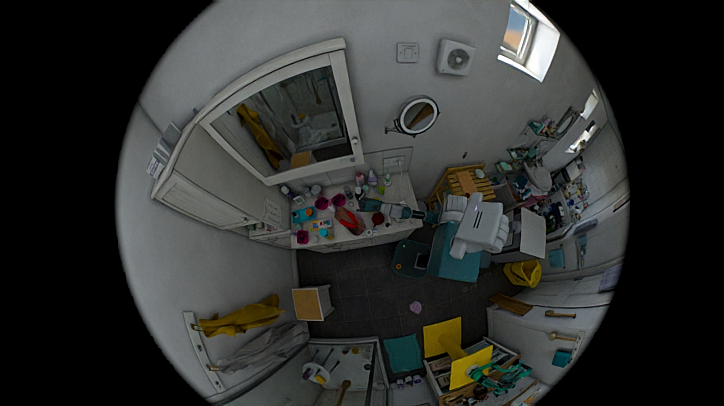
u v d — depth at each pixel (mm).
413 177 1399
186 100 231
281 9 151
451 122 808
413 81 551
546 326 433
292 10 173
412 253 1610
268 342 736
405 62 460
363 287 1726
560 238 1083
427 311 1556
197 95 260
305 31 273
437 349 1319
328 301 1541
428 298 1618
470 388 508
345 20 268
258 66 322
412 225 1111
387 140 909
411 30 320
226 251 803
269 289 1175
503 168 1232
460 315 1479
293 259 1794
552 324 379
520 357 512
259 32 201
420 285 1687
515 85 477
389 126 804
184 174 289
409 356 1324
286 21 208
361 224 1084
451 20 247
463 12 193
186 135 268
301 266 1848
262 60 315
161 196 257
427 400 672
